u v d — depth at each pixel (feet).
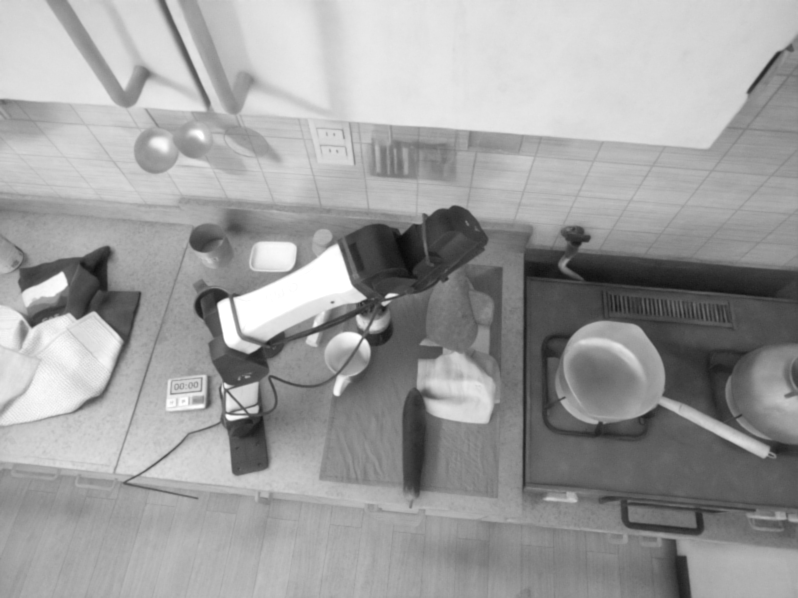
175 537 5.696
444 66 1.166
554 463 3.358
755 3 0.965
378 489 3.282
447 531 5.726
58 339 3.568
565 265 3.975
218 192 3.767
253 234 4.107
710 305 3.819
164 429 3.444
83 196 3.986
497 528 5.738
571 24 1.041
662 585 5.488
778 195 3.196
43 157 3.580
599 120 1.264
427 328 3.543
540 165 3.174
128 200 3.978
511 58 1.129
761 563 4.265
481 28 1.070
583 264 4.132
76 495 5.884
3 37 1.206
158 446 3.395
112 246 4.062
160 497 5.877
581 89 1.185
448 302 3.175
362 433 3.432
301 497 4.829
